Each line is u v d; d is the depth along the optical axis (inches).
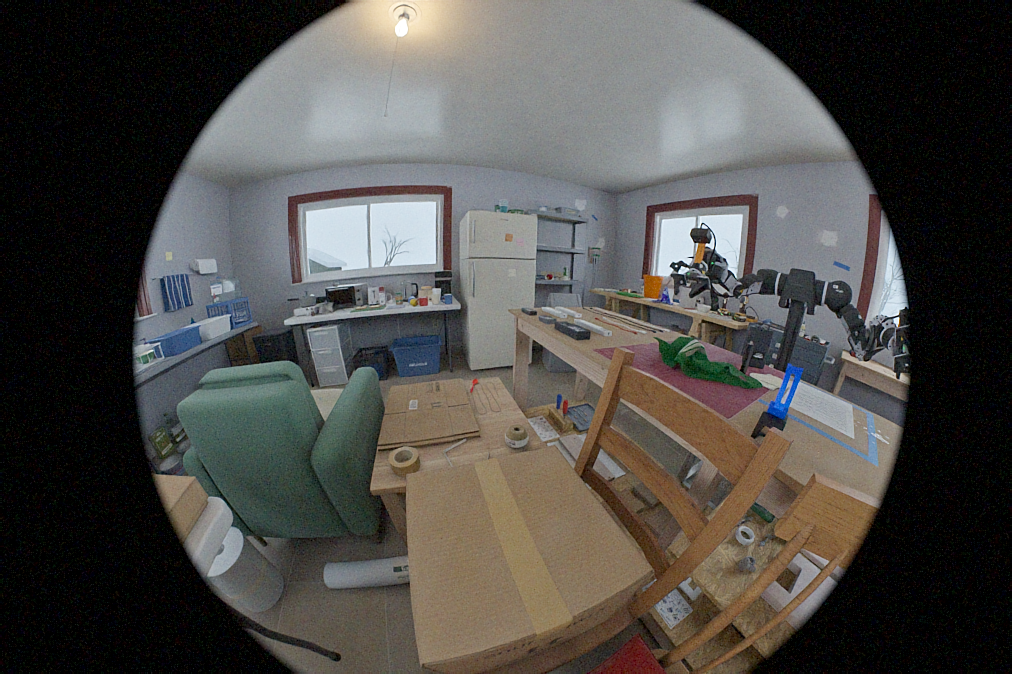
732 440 10.93
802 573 10.18
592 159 88.14
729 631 13.88
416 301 87.13
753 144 44.93
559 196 121.44
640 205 118.10
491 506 14.52
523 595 9.09
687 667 12.36
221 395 17.37
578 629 10.51
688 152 64.54
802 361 40.75
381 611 21.87
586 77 39.06
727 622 6.72
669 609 19.03
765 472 8.35
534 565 10.72
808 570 10.10
